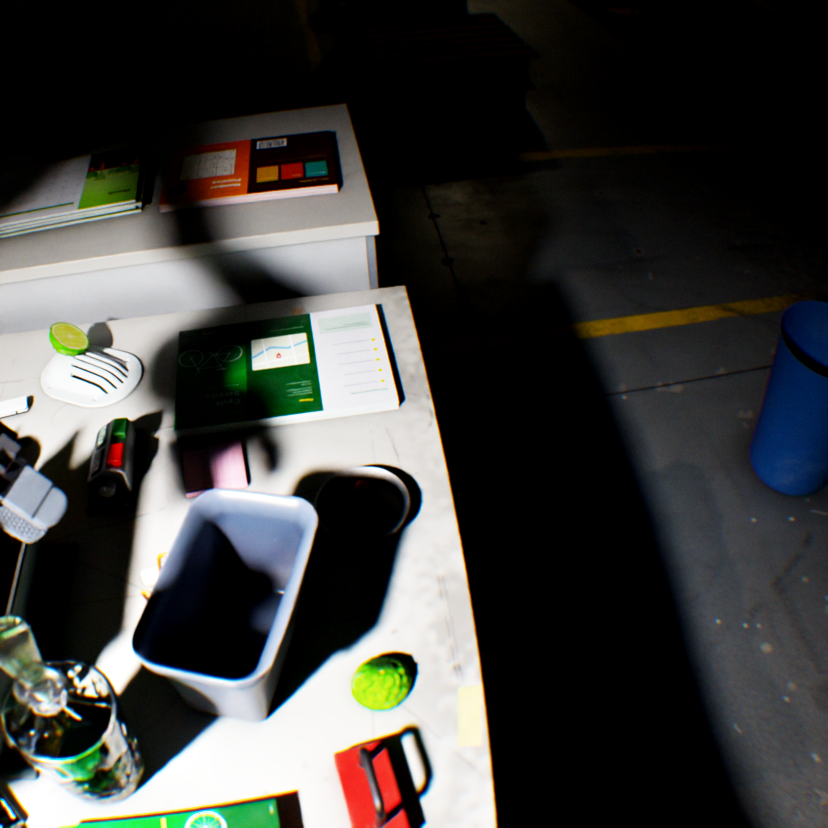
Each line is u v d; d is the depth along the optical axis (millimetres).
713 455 1759
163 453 1091
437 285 2552
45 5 2999
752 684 1268
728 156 2836
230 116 3871
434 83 3449
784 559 1456
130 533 994
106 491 1020
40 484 697
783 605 1373
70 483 1080
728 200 2592
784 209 2474
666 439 1850
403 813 623
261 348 1195
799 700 1215
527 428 2012
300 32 4701
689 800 1141
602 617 1528
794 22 3990
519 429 2016
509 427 2030
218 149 1504
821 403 1384
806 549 1454
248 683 667
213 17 5263
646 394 1988
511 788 1287
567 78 3633
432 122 3453
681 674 1346
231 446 1064
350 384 1099
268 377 1144
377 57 3428
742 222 2469
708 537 1582
